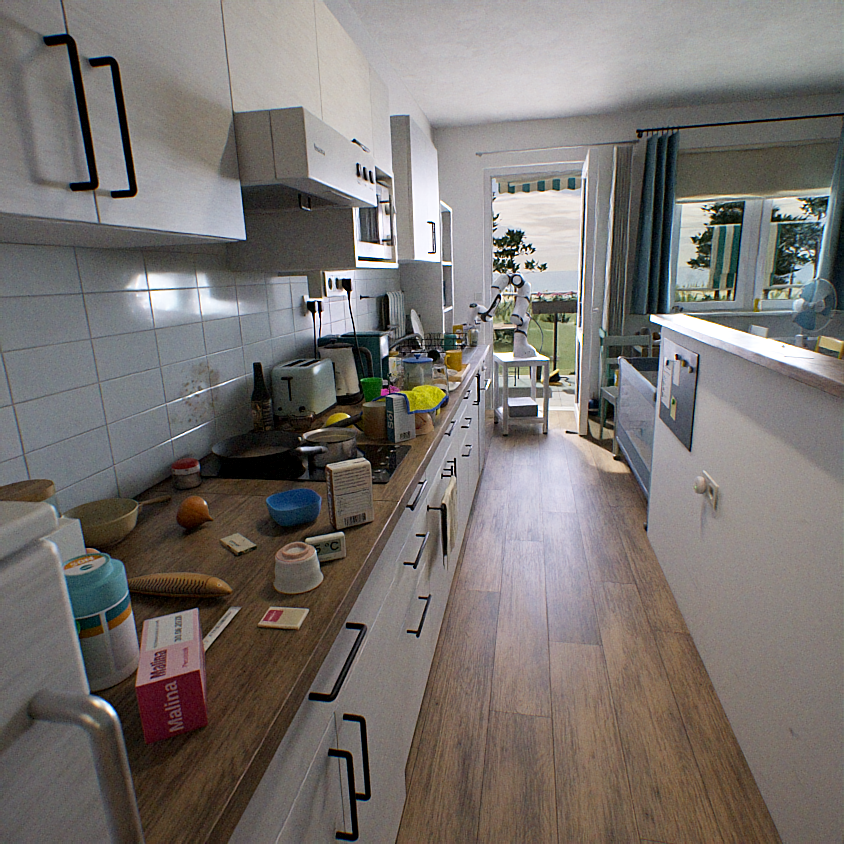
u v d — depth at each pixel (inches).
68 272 42.48
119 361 47.87
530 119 193.62
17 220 25.77
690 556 84.08
